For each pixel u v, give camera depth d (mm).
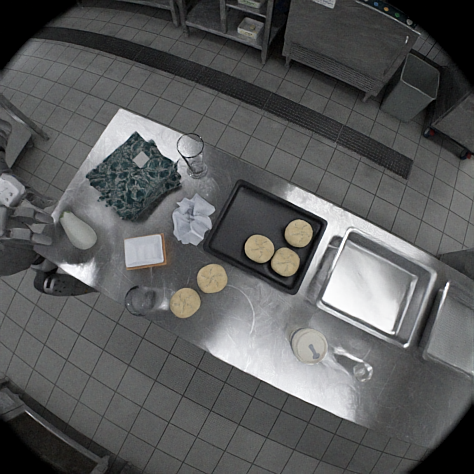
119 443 1470
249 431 1488
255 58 1947
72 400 1514
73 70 1950
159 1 1838
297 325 753
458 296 749
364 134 1830
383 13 1125
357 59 1496
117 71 1936
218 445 1472
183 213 788
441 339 738
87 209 816
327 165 1783
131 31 2018
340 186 1756
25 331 1588
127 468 1381
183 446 1471
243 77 1913
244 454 1462
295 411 1507
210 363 1561
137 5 2086
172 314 759
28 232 491
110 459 1448
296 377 727
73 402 1512
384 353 736
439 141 1825
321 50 1564
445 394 708
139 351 1573
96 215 813
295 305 763
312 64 1751
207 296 768
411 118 1781
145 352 1572
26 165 1798
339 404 712
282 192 824
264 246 745
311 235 767
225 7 1584
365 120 1849
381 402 711
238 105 1867
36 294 1632
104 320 1605
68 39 2034
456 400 702
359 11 1192
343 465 1439
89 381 1537
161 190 805
